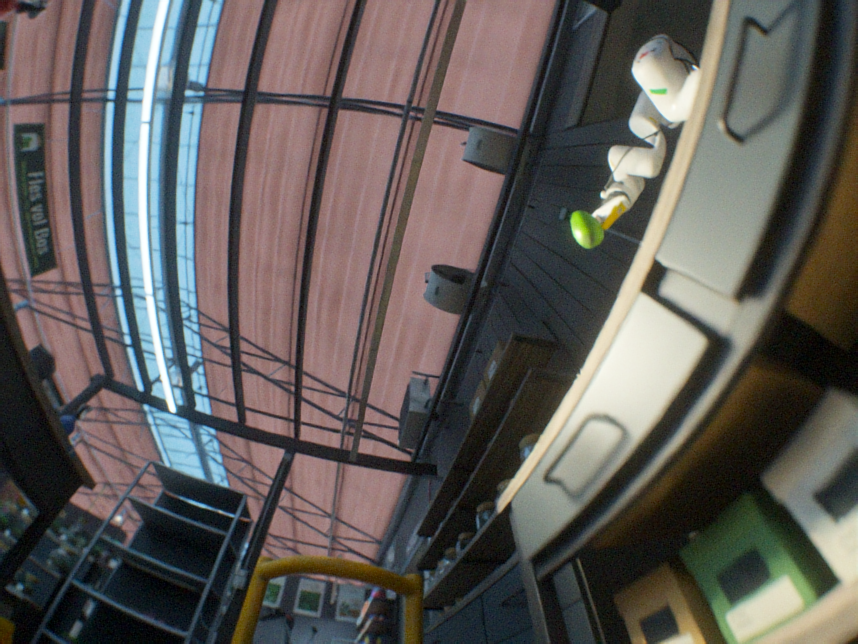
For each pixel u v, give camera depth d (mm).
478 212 3371
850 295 243
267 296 4829
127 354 6162
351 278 4187
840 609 65
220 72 3742
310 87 3387
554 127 2209
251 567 1745
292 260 4434
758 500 234
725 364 240
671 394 285
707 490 415
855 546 103
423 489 3913
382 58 3050
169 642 1120
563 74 2130
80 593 1008
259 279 4686
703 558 258
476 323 3260
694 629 220
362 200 3766
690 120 291
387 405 4741
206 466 9138
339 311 4449
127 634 1023
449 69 2879
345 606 5738
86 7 1129
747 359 224
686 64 472
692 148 291
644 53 464
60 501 557
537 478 502
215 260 5004
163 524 1686
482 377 2790
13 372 425
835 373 374
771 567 175
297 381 2682
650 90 496
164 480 1981
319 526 7181
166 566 1304
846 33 86
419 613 1015
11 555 342
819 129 141
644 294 362
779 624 134
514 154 1942
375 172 3578
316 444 3017
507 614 676
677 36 1772
